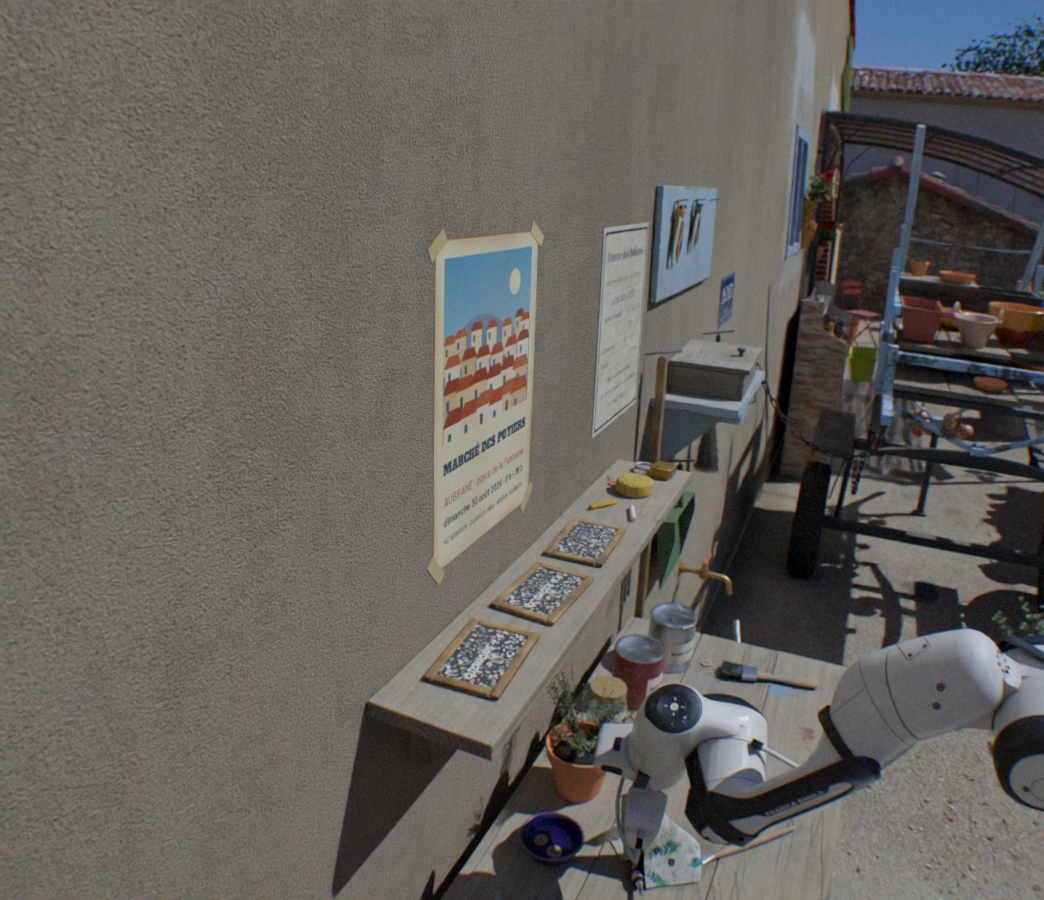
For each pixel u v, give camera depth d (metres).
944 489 5.129
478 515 1.116
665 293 1.832
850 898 2.046
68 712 0.522
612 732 1.080
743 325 3.193
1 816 0.476
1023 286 4.086
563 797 1.337
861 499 4.934
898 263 4.336
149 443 0.564
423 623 1.014
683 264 1.959
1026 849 2.176
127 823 0.584
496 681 0.943
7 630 0.470
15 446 0.461
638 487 1.507
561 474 1.412
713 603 3.676
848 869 2.149
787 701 1.604
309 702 0.803
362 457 0.829
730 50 2.243
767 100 3.033
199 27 0.534
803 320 4.993
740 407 1.856
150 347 0.551
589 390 1.482
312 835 0.840
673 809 1.311
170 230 0.549
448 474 1.013
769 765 1.416
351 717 0.884
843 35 7.270
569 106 1.186
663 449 2.030
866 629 3.448
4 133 0.418
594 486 1.569
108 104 0.480
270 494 0.702
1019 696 0.725
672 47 1.664
